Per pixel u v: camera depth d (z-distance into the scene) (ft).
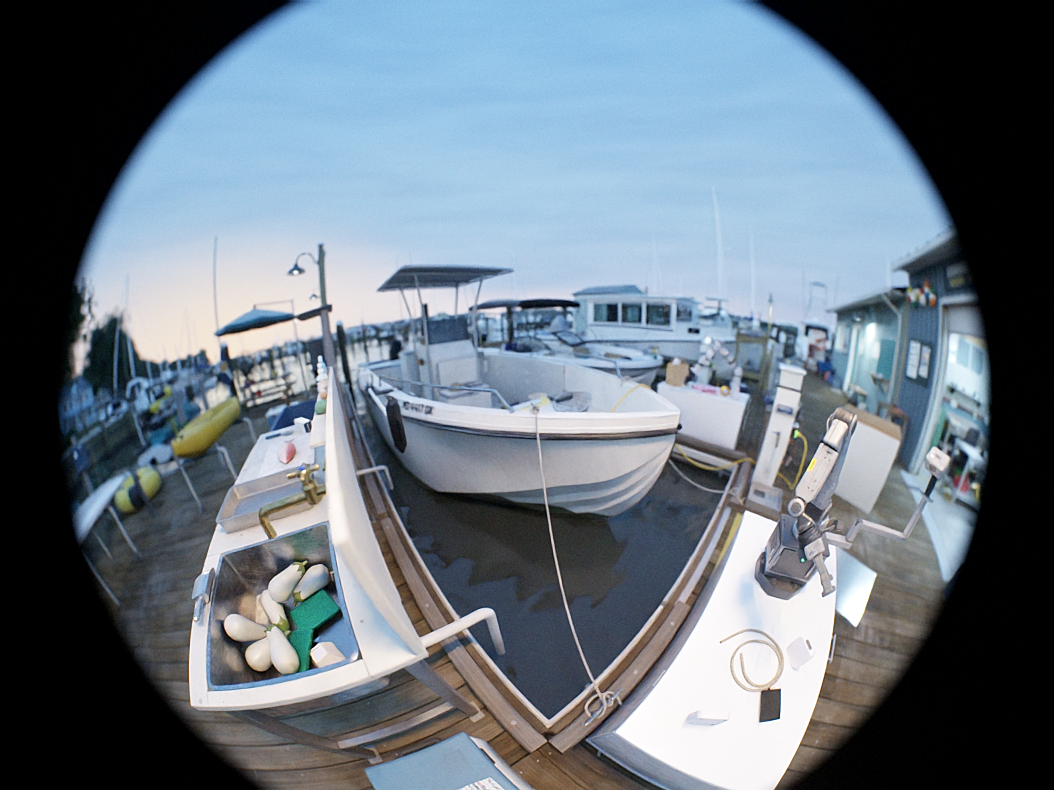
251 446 9.495
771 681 0.814
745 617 1.598
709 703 0.935
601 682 2.465
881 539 2.228
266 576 1.590
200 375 10.484
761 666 1.025
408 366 14.861
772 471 5.669
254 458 3.074
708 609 1.854
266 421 12.960
